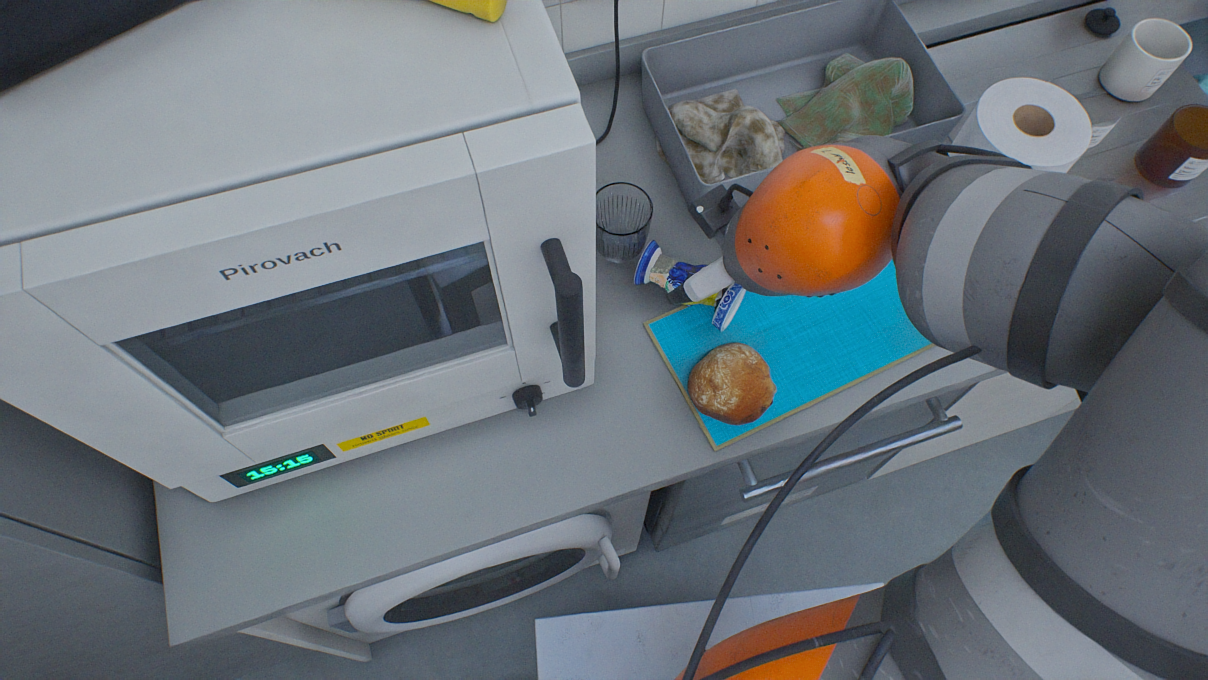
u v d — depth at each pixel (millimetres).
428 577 1158
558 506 951
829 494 1877
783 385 1017
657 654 925
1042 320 491
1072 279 484
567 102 577
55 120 556
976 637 438
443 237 601
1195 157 1179
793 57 1234
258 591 906
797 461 1319
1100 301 482
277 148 549
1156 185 1157
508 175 562
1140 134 1195
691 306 1063
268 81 574
